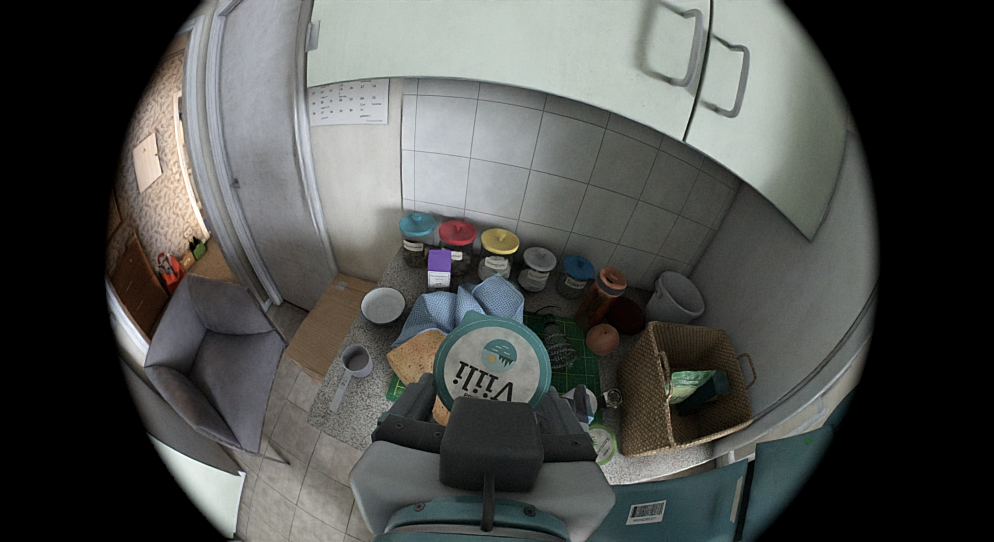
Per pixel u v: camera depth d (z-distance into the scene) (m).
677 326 0.436
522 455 0.057
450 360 0.174
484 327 0.188
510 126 0.528
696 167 0.481
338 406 0.371
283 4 0.277
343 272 0.971
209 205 0.704
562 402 0.145
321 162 0.648
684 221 0.585
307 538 0.326
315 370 0.629
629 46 0.160
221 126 0.580
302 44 0.372
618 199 0.593
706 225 0.572
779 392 0.202
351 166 0.650
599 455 0.321
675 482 0.075
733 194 0.485
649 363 0.396
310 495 0.567
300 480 0.611
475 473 0.056
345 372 0.399
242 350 0.676
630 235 0.652
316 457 0.760
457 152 0.587
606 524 0.079
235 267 0.994
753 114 0.146
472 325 0.189
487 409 0.082
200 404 0.308
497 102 0.495
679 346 0.471
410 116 0.537
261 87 0.499
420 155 0.603
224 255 0.920
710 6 0.082
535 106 0.489
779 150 0.152
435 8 0.161
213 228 0.778
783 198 0.188
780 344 0.253
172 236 1.001
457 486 0.056
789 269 0.268
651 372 0.379
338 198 0.730
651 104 0.194
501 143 0.558
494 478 0.056
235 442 0.365
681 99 0.178
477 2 0.155
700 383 0.349
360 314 0.550
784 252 0.290
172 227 0.985
